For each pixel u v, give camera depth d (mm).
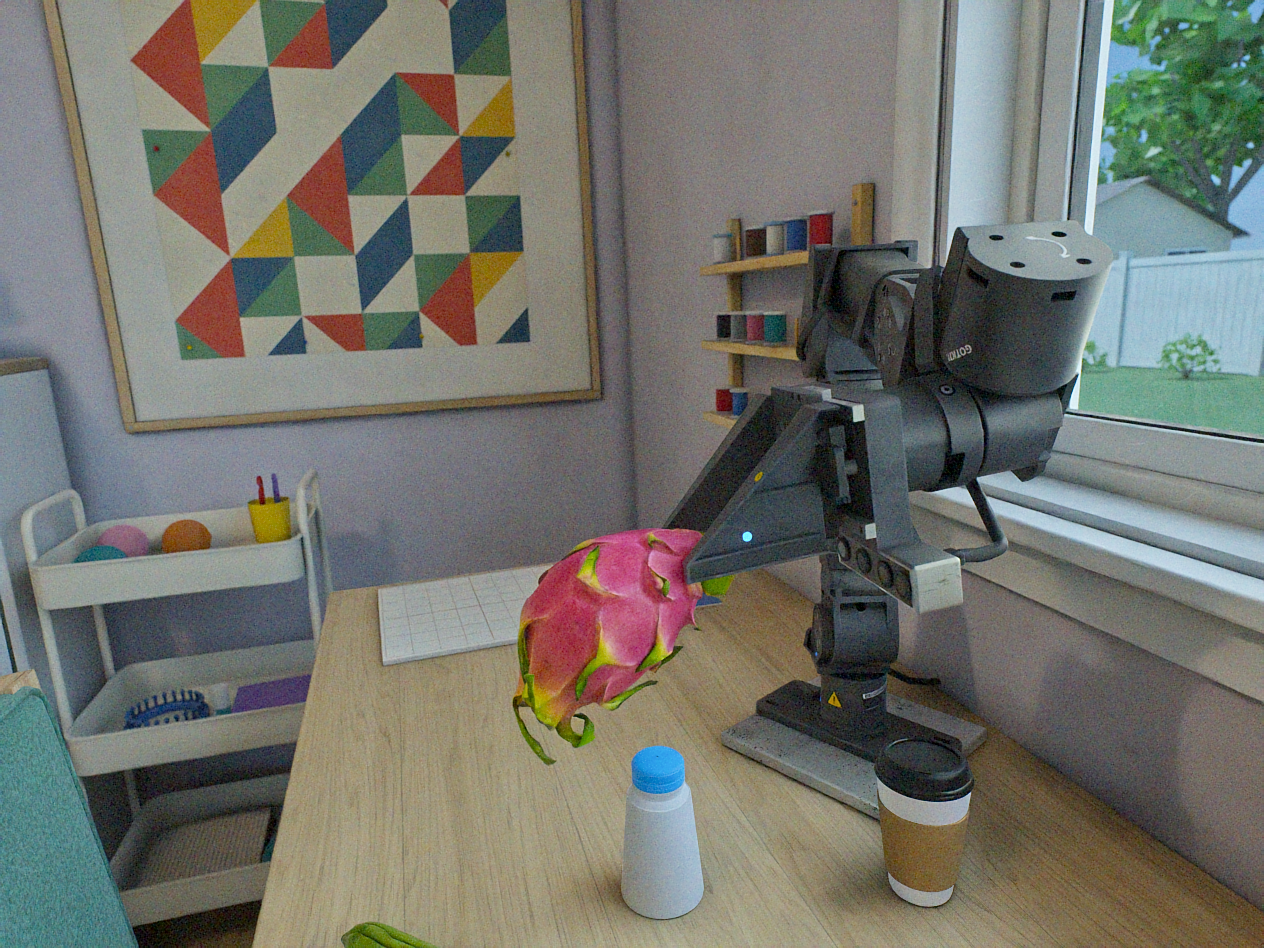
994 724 819
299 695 1609
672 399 1673
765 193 1181
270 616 1837
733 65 1241
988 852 635
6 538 1371
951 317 395
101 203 1581
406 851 664
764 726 805
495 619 1124
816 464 389
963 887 599
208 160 1615
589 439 1966
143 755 1400
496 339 1840
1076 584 682
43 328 1609
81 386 1646
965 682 855
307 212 1682
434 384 1822
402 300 1767
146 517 1600
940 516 846
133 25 1540
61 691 1388
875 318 540
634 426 1967
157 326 1648
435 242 1763
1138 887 594
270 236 1672
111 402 1666
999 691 806
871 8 896
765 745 771
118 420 1676
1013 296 357
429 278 1774
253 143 1631
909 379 424
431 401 1823
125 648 1765
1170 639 603
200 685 1688
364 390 1783
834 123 988
